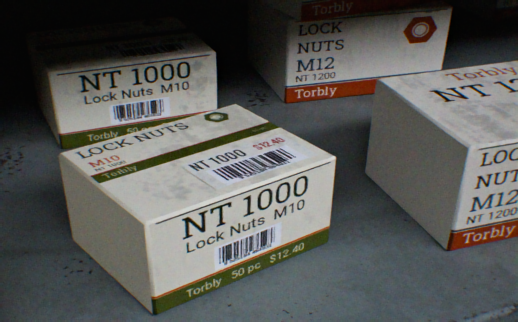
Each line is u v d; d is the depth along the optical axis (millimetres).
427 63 500
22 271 333
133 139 336
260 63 521
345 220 371
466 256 347
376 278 332
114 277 327
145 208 287
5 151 428
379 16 469
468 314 312
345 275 333
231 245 313
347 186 399
